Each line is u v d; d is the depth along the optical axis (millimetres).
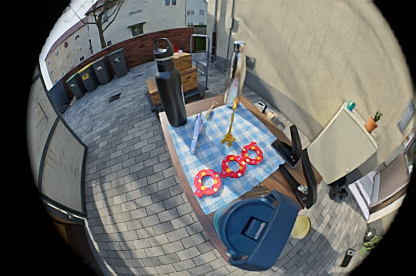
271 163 323
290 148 330
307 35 904
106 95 1947
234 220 85
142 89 2081
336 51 692
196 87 1745
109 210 600
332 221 620
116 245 359
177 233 657
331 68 850
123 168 965
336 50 685
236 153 342
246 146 353
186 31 3426
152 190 886
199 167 303
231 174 289
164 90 274
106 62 2110
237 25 1800
